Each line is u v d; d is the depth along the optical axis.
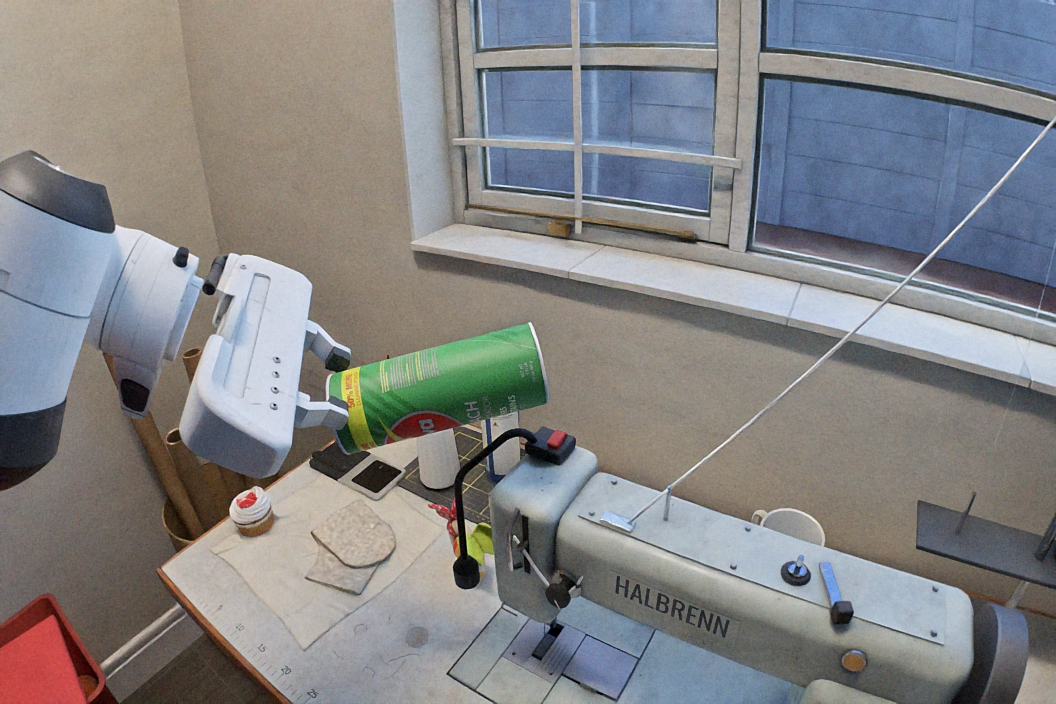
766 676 0.563
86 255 0.262
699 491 0.821
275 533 0.799
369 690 0.583
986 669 0.319
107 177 1.058
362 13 0.814
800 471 0.713
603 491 0.516
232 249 1.312
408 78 0.847
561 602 0.490
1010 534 0.500
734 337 0.698
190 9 1.059
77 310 0.269
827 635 0.372
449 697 0.577
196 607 0.675
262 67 0.995
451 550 0.769
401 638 0.646
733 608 0.412
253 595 0.698
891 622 0.358
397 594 0.704
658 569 0.445
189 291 0.371
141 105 1.081
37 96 0.873
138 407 0.390
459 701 0.572
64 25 0.873
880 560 0.686
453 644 0.637
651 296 0.743
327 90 0.922
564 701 0.568
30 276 0.234
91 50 0.943
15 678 0.516
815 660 0.383
